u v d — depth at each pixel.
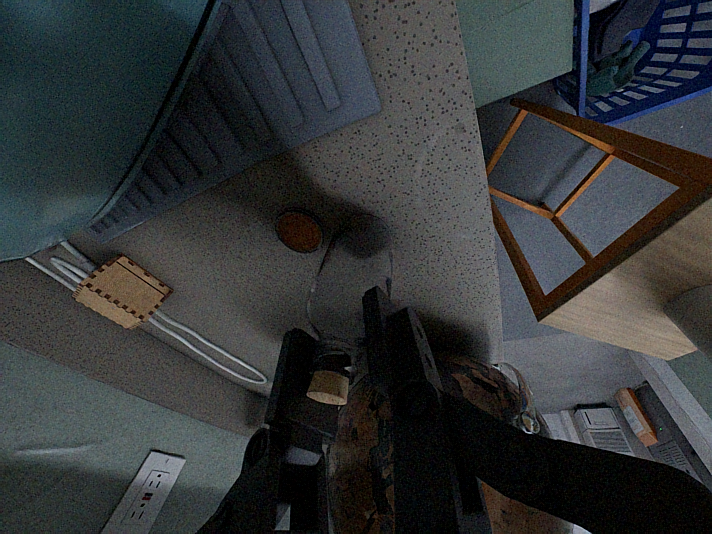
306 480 0.071
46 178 0.083
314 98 0.097
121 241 0.196
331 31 0.080
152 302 0.219
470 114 0.097
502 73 0.540
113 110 0.078
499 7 0.311
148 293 0.218
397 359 0.068
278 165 0.127
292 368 0.082
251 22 0.078
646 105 0.521
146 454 0.324
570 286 0.376
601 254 0.336
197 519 0.356
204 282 0.220
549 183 0.937
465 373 0.162
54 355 0.256
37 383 0.246
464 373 0.163
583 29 0.443
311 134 0.109
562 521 0.106
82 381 0.283
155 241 0.188
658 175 0.556
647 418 1.961
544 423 0.148
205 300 0.245
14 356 0.235
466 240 0.144
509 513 0.100
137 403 0.332
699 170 0.237
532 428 0.118
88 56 0.057
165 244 0.189
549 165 0.887
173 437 0.363
